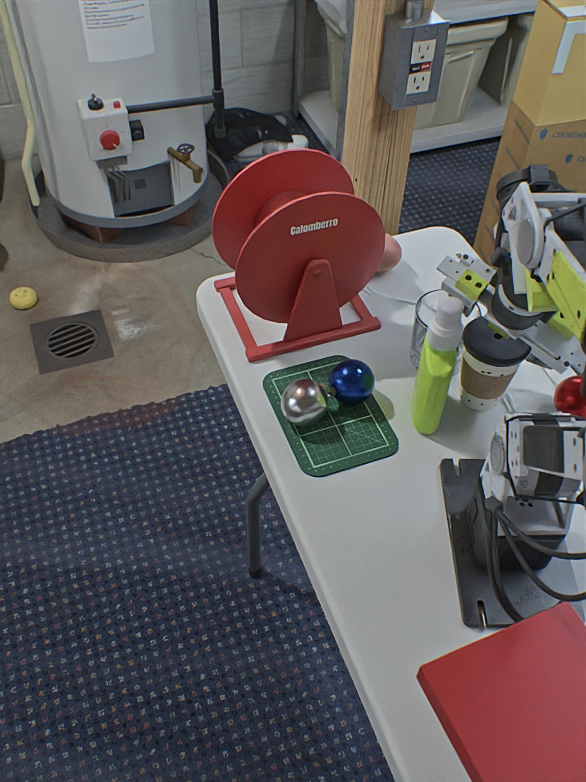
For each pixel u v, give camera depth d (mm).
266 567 1644
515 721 641
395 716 736
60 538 1680
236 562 1650
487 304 859
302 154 983
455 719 641
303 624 1561
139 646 1524
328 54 2658
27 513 1720
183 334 2110
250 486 1780
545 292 706
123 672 1489
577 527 879
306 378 1019
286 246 951
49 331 2108
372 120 1121
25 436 1863
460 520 870
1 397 1948
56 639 1530
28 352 2054
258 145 2635
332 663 1509
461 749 635
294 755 1396
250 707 1450
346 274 1025
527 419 741
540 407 997
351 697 1466
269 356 1043
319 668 1502
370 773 1378
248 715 1440
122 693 1463
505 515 745
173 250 2321
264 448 947
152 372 2015
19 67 1892
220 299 1122
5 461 1813
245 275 961
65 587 1604
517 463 709
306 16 2622
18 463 1810
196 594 1600
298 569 1642
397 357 1052
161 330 2119
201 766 1380
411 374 1031
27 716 1431
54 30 1840
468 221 2470
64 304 2180
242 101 2811
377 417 977
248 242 924
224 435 1877
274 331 1080
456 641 787
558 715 645
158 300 2199
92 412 1922
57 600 1585
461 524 867
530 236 661
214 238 1031
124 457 1827
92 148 1975
